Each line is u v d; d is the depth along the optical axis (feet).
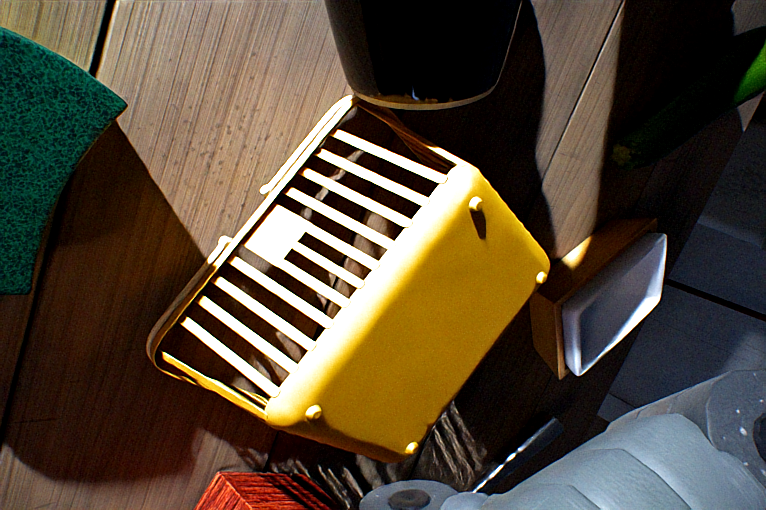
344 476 1.489
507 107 1.286
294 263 1.104
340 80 1.000
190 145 0.888
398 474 1.644
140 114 0.825
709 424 0.197
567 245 1.686
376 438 0.998
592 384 2.224
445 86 0.839
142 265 0.921
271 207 0.981
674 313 7.226
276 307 1.122
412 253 0.871
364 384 0.917
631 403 7.485
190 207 0.930
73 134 0.695
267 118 0.947
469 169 0.890
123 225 0.876
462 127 1.226
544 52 1.285
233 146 0.931
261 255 0.952
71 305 0.879
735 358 6.793
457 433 1.750
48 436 0.945
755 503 0.183
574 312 1.525
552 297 1.545
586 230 1.716
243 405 0.880
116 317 0.931
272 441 1.272
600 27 1.367
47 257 0.838
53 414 0.934
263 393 1.196
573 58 1.354
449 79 0.832
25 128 0.663
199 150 0.900
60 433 0.955
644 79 1.571
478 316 1.033
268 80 0.921
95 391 0.962
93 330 0.916
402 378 0.972
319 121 1.009
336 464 1.447
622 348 2.257
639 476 0.181
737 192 5.906
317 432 0.904
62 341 0.893
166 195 0.898
